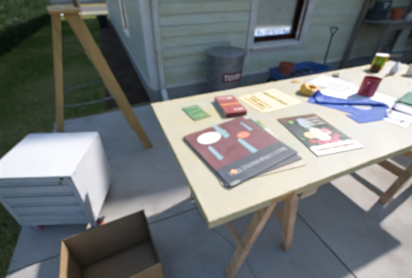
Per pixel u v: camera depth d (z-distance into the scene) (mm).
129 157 1927
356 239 1267
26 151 1199
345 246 1234
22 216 1215
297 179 671
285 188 642
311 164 727
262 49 2937
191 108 1074
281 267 1146
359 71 1521
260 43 3004
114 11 6422
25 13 7212
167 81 2712
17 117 2529
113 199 1540
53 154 1174
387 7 3074
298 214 1419
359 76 1436
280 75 2733
